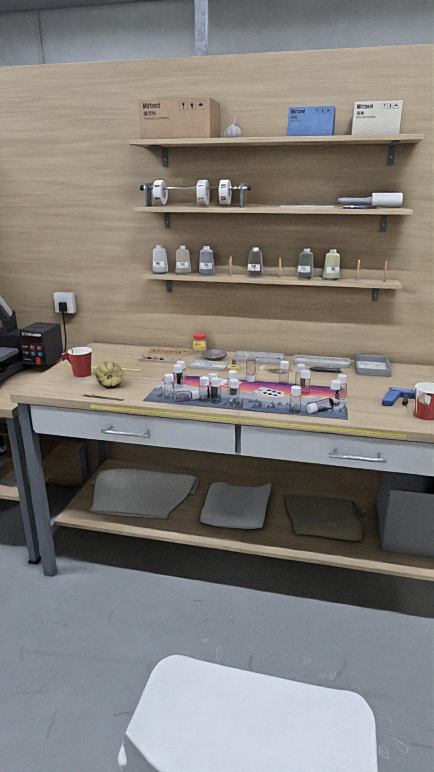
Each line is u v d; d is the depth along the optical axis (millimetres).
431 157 1805
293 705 1086
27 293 2348
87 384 1856
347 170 1878
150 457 2520
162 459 2509
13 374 2187
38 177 2143
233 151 1941
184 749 1016
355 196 1903
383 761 1410
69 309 2289
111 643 1773
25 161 2131
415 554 1851
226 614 1893
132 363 2073
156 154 2006
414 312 2004
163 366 2039
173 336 2264
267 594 1985
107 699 1581
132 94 1947
